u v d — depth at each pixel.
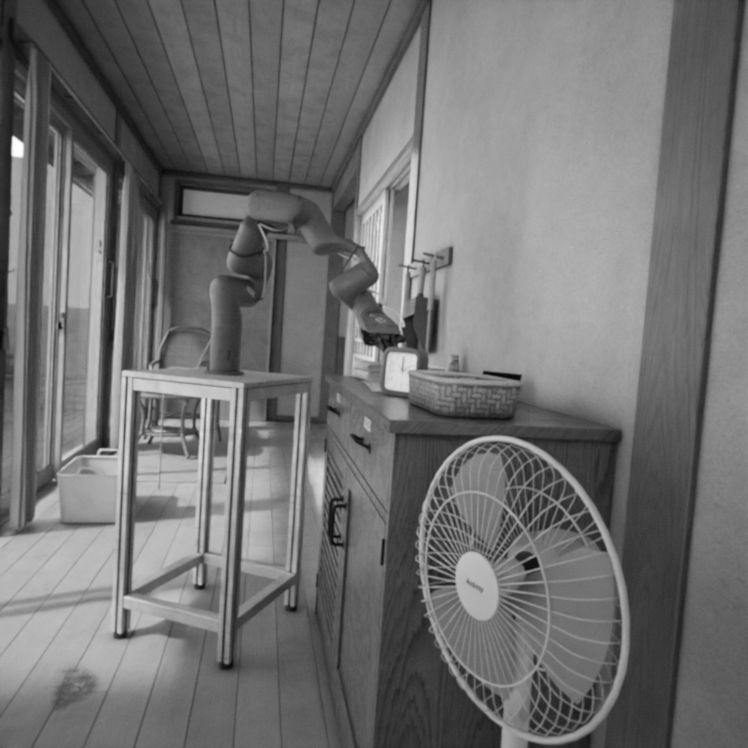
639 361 1.055
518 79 1.658
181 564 2.093
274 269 6.311
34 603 2.029
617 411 1.112
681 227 0.949
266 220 1.731
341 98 3.954
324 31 3.093
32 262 2.620
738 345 0.838
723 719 0.827
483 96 1.931
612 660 1.064
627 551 1.039
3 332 2.589
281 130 4.663
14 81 2.588
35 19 2.801
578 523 1.100
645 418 1.011
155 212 6.006
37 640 1.799
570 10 1.381
